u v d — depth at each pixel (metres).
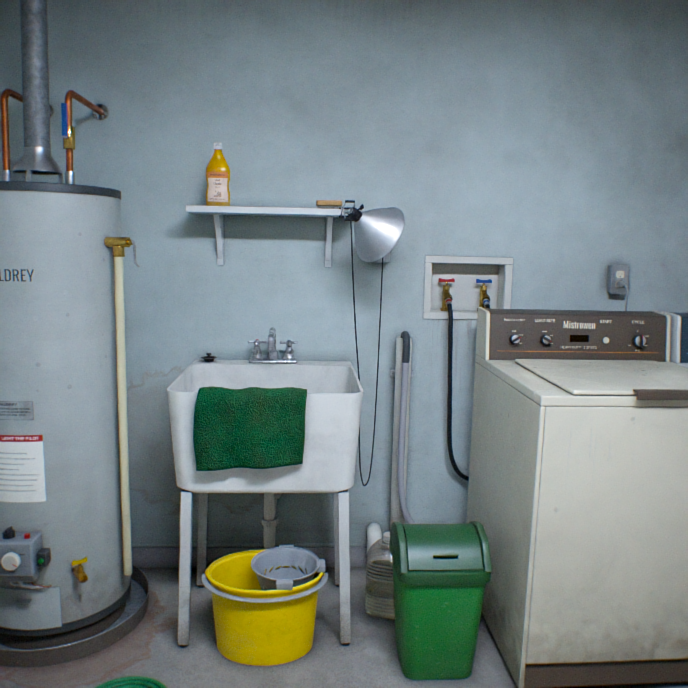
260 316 2.497
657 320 2.339
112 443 2.106
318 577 2.042
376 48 2.381
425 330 2.544
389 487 2.628
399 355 2.483
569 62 2.429
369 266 2.495
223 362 2.433
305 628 2.044
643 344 2.314
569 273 2.546
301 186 2.437
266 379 2.407
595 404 1.767
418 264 2.505
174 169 2.400
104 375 2.047
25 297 1.864
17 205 1.824
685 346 2.327
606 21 2.416
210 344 2.501
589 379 1.915
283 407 1.937
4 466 1.929
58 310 1.906
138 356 2.491
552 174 2.486
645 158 2.499
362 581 2.542
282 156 2.417
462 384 2.584
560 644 1.866
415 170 2.453
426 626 1.918
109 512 2.113
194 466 1.984
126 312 2.465
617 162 2.494
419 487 2.635
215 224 2.349
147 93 2.356
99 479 2.063
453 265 2.598
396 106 2.415
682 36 2.440
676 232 2.548
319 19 2.354
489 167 2.468
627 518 1.822
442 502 2.651
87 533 2.045
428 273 2.506
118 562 2.175
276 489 2.016
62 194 1.870
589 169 2.492
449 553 1.921
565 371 2.034
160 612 2.289
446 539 1.951
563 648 1.869
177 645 2.102
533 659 1.868
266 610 1.969
